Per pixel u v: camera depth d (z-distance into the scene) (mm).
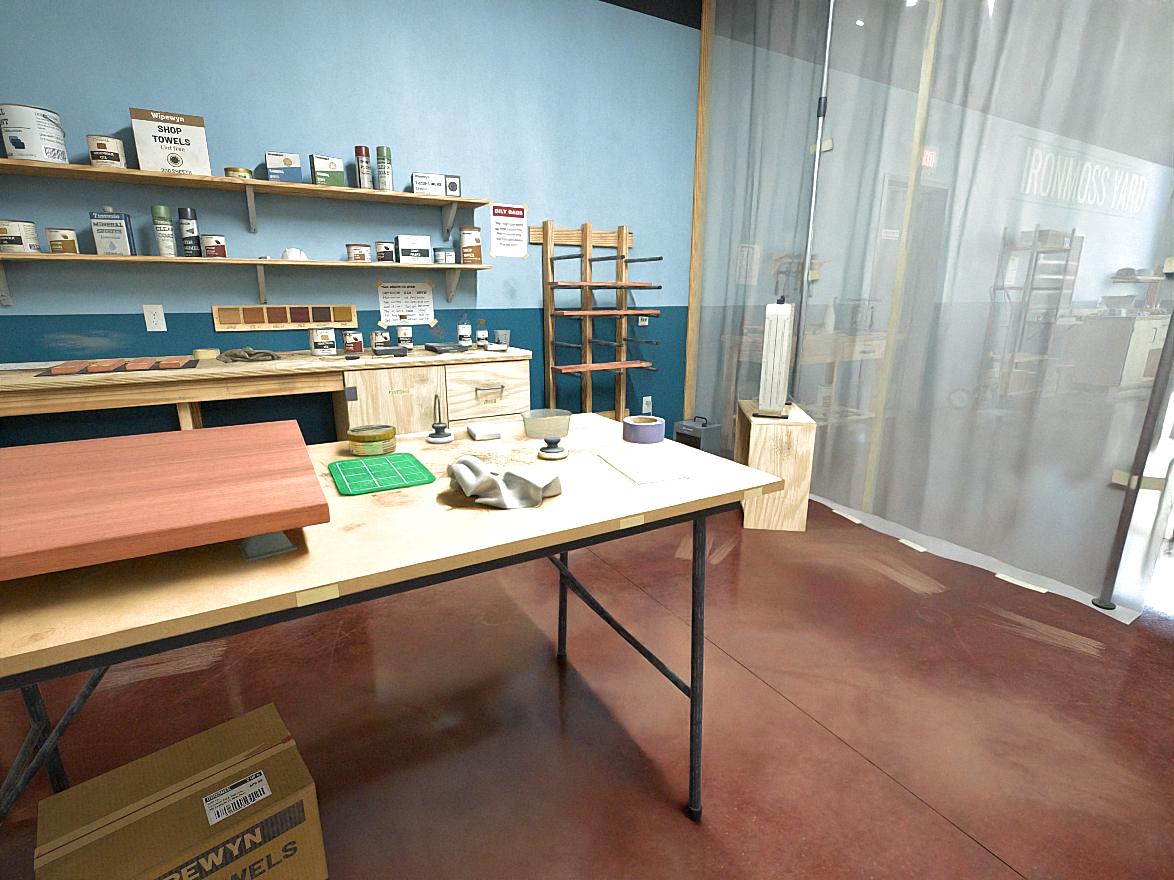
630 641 1430
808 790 1359
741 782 1381
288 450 1021
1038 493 3376
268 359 2359
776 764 1434
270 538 799
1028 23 5203
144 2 2269
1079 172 6253
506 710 1619
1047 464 3948
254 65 2484
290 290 2738
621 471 1160
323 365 2335
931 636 1969
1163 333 6877
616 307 3671
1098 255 6917
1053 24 5402
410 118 2835
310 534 863
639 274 3703
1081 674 1773
